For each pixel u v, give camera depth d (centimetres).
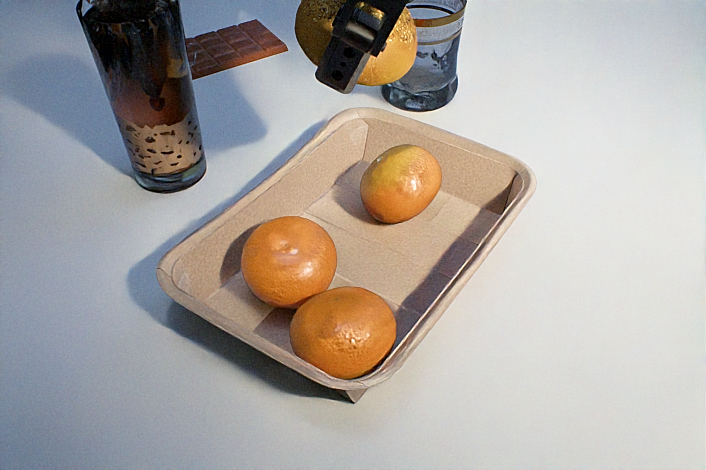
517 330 43.7
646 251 48.7
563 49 70.5
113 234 51.4
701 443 37.6
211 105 64.3
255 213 48.4
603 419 38.9
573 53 69.8
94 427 39.3
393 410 39.6
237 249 47.7
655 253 48.5
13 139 61.0
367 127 56.0
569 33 73.0
